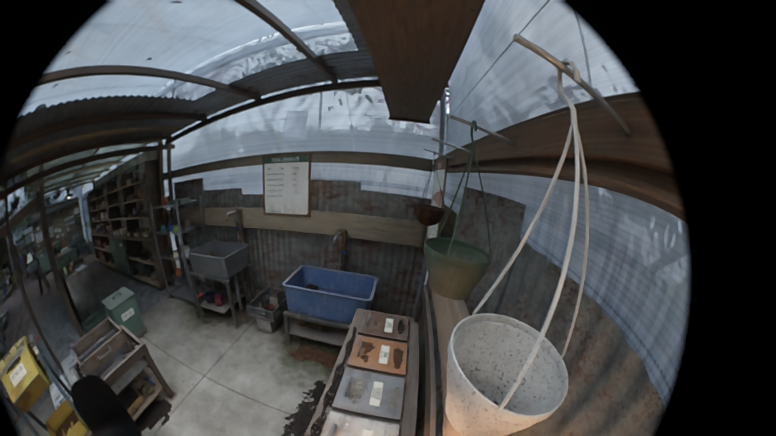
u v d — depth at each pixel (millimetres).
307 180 2121
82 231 4913
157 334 2189
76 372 760
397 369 1135
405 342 1357
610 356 131
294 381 1903
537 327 373
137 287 3114
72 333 1683
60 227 3703
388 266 2361
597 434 91
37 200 1003
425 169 1786
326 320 2099
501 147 380
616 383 98
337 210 2277
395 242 2153
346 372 1118
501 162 429
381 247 2310
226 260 2193
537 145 230
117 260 3333
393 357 1217
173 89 1968
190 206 2790
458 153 798
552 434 195
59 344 1380
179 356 1963
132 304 1941
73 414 631
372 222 2137
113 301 1746
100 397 694
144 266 3197
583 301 221
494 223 686
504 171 432
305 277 2471
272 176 2195
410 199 2023
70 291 1540
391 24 322
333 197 2219
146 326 2274
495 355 236
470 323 235
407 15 266
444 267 419
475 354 244
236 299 2767
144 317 2426
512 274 526
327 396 995
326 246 2474
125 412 802
